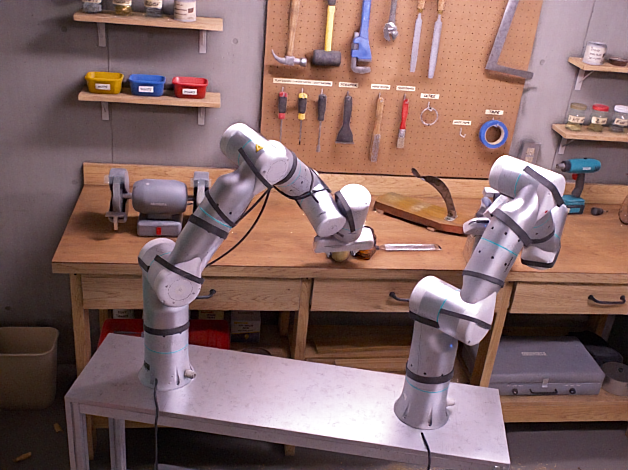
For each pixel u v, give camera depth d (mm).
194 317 3236
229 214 1854
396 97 2853
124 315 3027
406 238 2698
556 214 2224
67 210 2924
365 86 2816
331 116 2855
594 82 2959
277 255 2480
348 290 2532
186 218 2674
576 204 3043
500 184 1913
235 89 2782
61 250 2369
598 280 2611
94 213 2638
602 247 2792
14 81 2663
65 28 2601
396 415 2063
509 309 2672
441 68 2822
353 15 2684
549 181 1827
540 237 2100
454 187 3077
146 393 2050
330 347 3085
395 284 2545
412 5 2695
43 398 2957
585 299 2684
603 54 2776
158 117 2795
